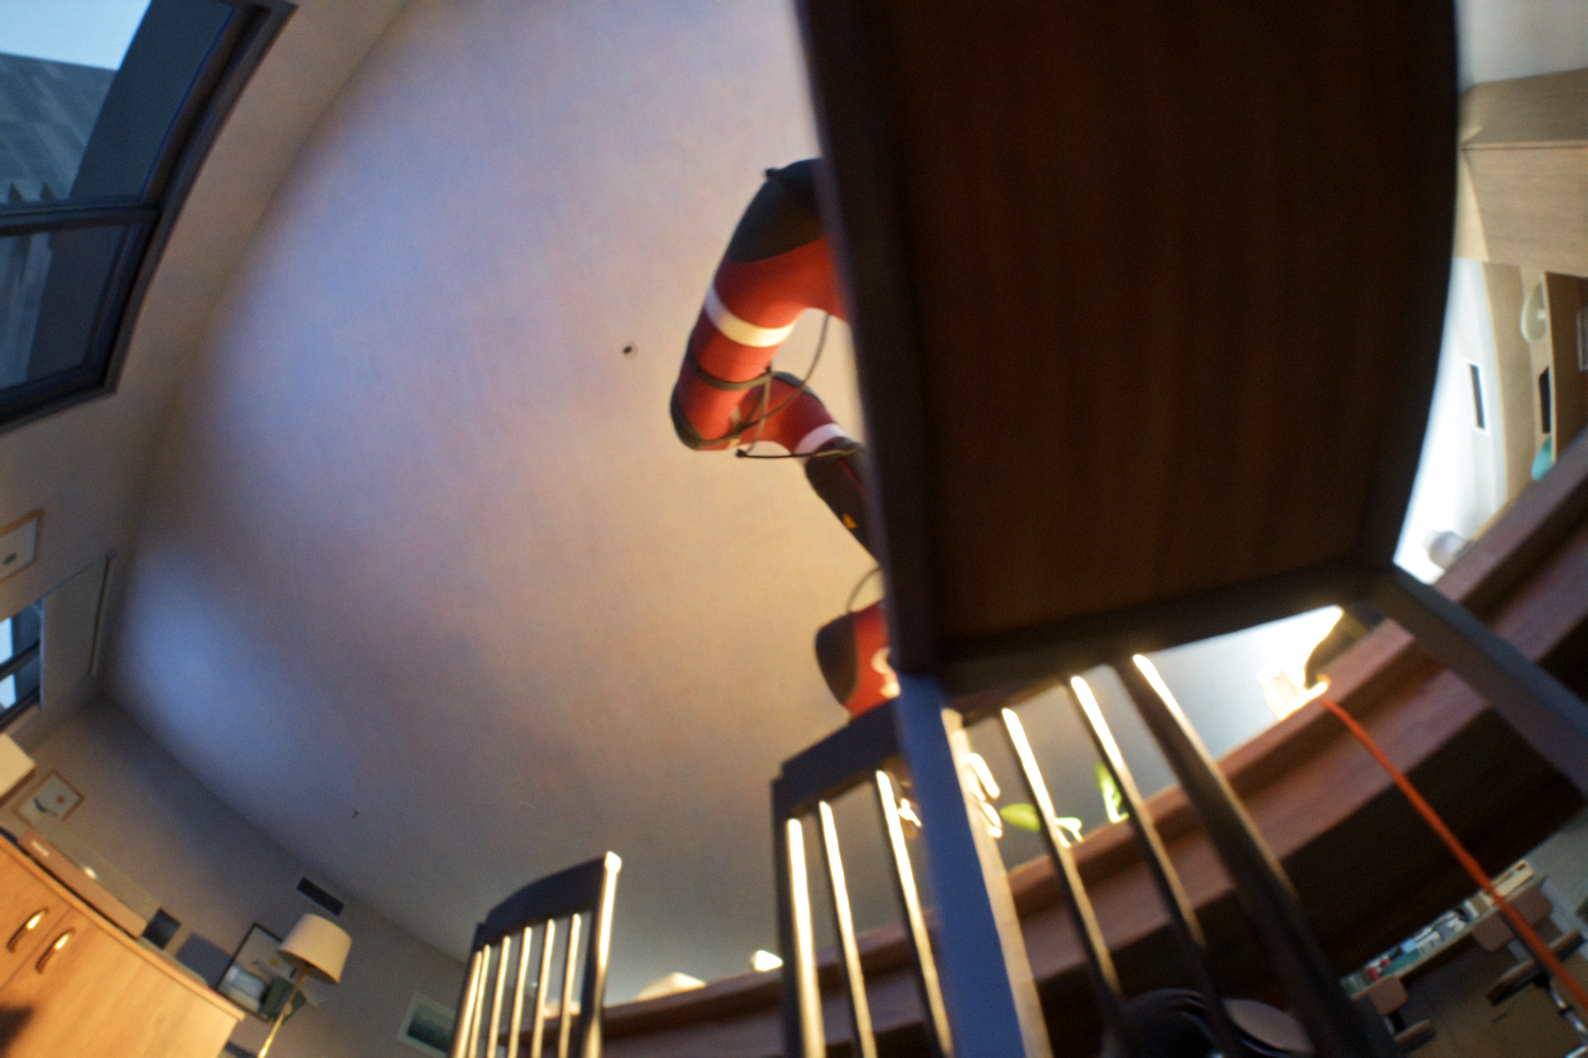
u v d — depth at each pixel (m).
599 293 1.948
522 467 2.232
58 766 2.495
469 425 2.155
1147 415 0.290
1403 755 0.376
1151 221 0.246
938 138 0.236
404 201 1.776
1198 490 0.308
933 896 0.208
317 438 2.172
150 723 3.179
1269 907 0.262
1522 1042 1.032
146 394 1.826
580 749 2.912
